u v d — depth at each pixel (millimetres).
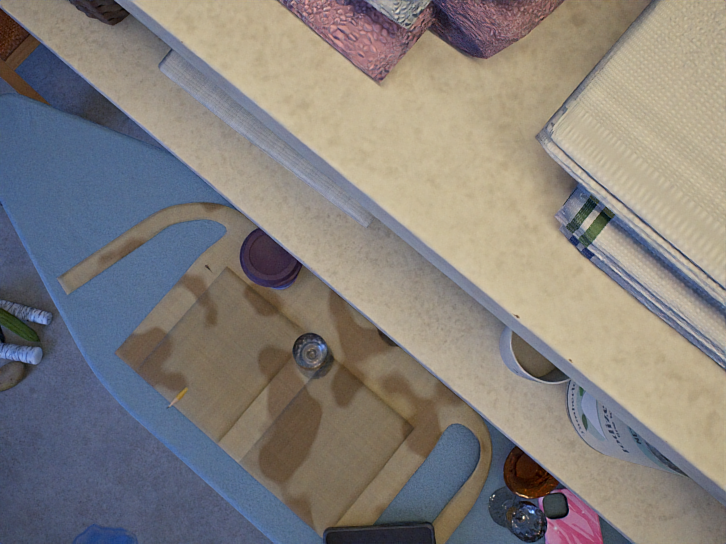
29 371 1959
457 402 1067
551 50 236
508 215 227
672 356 221
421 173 229
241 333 1072
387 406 1059
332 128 231
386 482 1050
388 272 568
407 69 234
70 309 1085
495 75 234
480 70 234
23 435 1933
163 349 1072
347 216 575
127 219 1106
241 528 1901
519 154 230
